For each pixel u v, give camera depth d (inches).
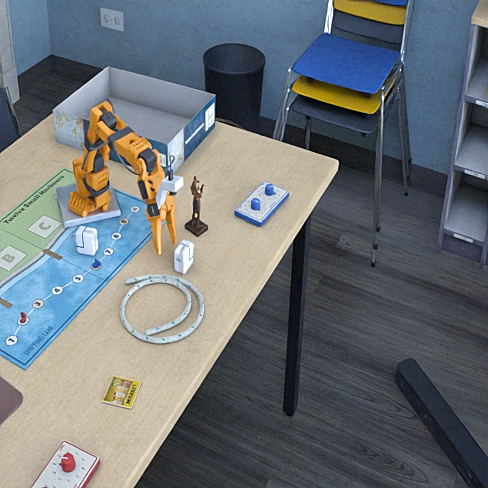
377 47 121.40
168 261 65.86
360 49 120.45
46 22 163.29
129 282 63.15
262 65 132.57
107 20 155.16
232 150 80.87
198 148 81.00
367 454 89.87
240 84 131.12
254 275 64.72
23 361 55.86
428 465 88.67
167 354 57.14
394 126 133.28
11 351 56.61
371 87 109.94
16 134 91.34
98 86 86.95
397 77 120.89
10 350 56.69
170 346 57.81
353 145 138.95
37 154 79.29
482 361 102.36
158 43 151.44
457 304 111.55
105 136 62.49
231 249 67.44
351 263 118.53
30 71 161.81
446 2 119.21
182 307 61.30
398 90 123.44
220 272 64.90
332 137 140.62
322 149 142.61
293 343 88.48
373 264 117.71
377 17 122.45
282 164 78.94
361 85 110.51
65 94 161.25
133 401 53.28
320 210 129.64
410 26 124.03
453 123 127.37
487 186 128.24
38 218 70.11
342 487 86.13
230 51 140.08
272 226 70.33
